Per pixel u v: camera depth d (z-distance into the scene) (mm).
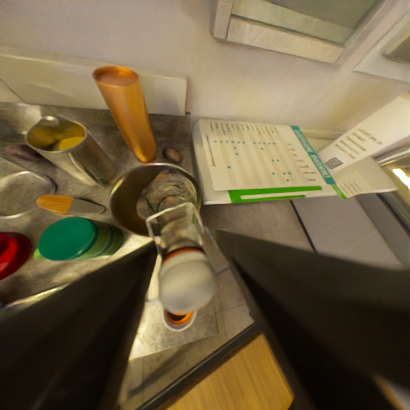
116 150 420
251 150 398
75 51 269
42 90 290
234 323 990
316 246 1268
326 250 1185
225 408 259
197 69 322
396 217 804
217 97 390
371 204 881
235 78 351
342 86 409
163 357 850
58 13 226
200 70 325
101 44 265
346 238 1037
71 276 268
